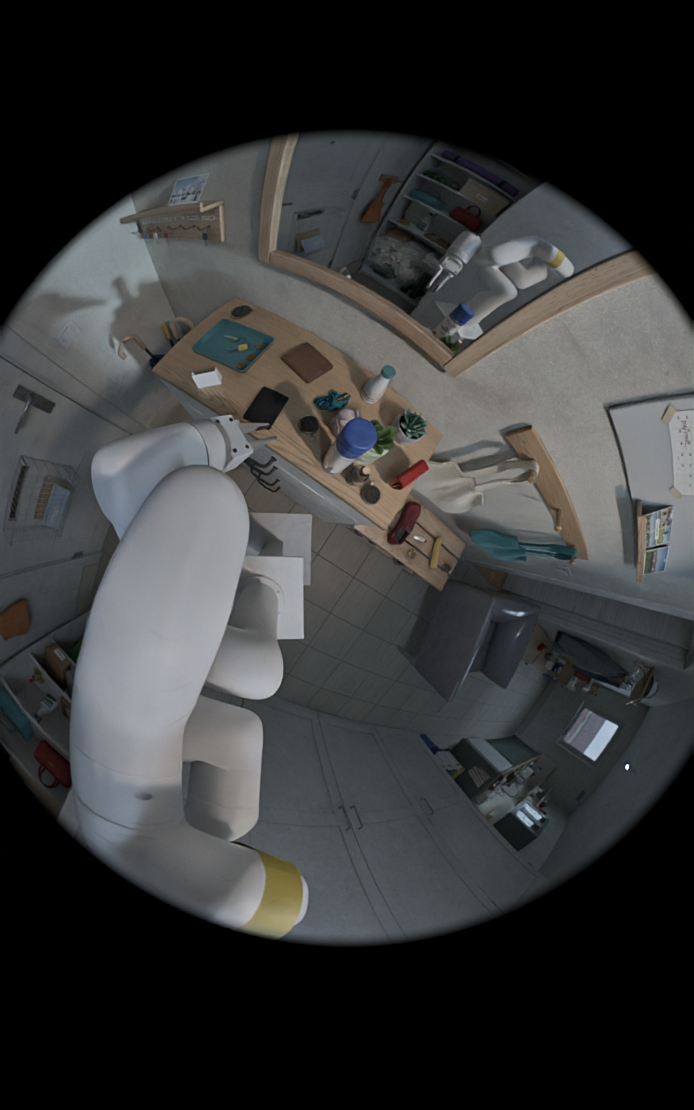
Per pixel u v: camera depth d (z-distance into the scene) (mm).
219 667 217
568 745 1790
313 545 1493
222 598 110
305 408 506
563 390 249
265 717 1207
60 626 649
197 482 117
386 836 522
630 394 127
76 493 624
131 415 779
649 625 525
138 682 62
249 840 302
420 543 1195
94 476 103
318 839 431
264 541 1392
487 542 915
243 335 431
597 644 1005
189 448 167
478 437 547
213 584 106
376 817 668
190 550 99
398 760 1329
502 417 428
